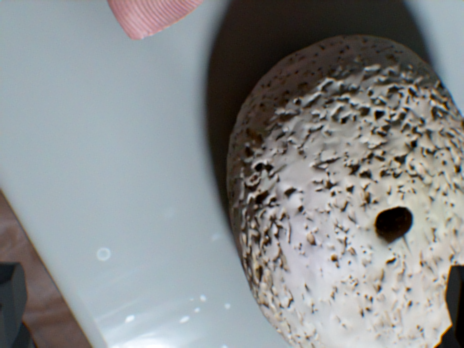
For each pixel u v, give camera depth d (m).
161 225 0.292
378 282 0.275
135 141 0.281
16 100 0.267
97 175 0.281
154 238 0.293
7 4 0.257
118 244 0.290
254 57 0.282
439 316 0.288
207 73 0.279
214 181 0.292
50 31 0.263
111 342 0.301
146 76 0.275
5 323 0.109
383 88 0.262
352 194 0.262
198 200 0.293
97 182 0.282
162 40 0.272
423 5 0.291
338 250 0.267
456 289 0.110
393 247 0.270
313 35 0.284
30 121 0.270
